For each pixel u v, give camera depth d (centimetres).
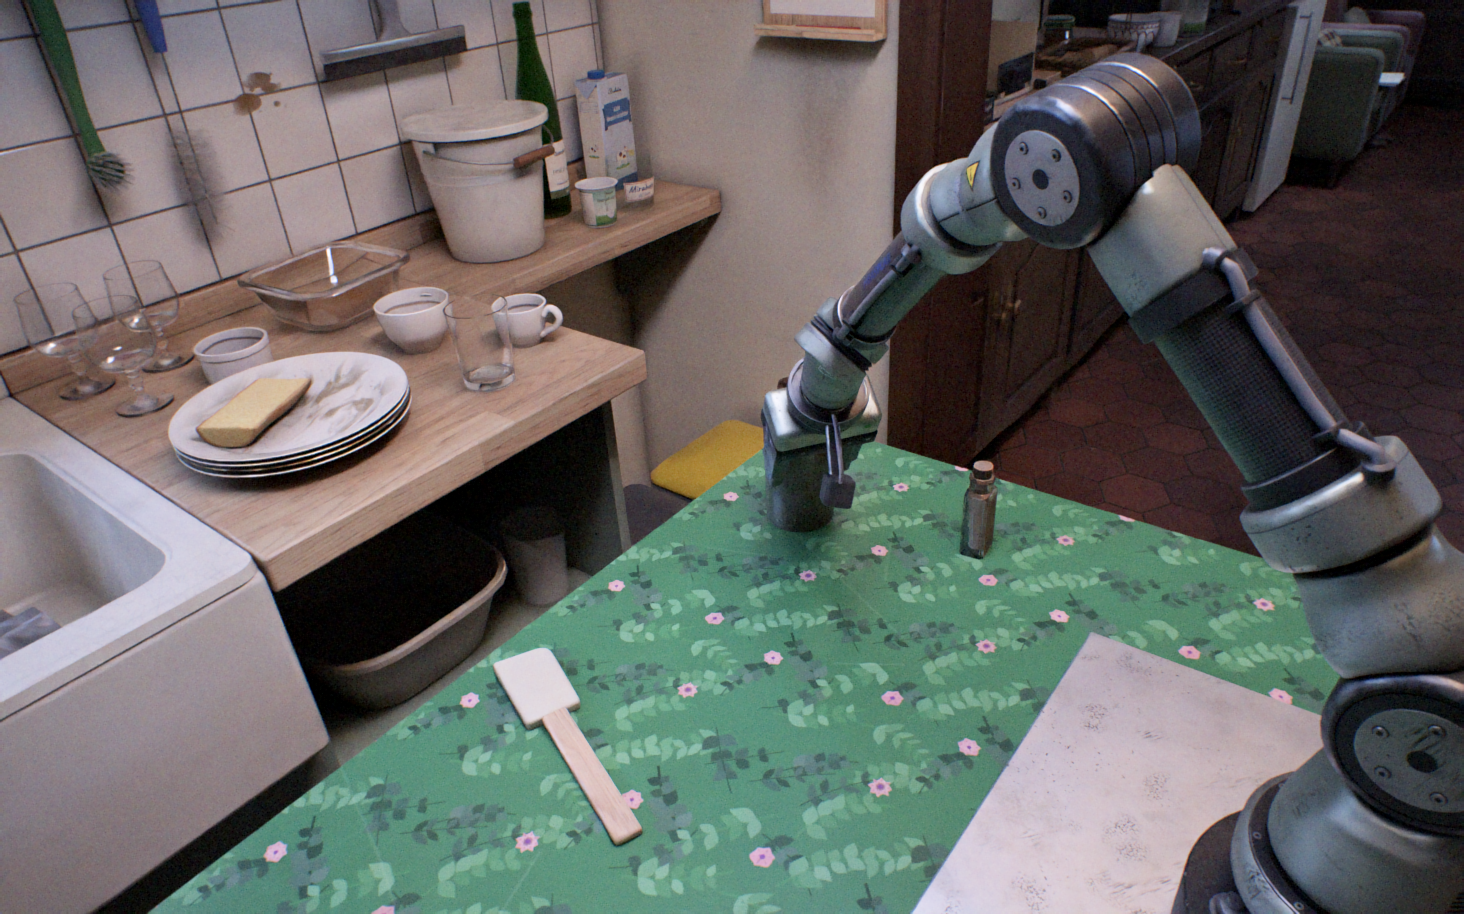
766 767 74.5
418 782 74.9
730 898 65.2
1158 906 61.3
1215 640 83.5
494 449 105.3
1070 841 65.7
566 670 84.7
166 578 85.4
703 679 82.9
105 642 78.2
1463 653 41.4
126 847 84.4
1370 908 47.1
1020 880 63.5
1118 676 78.5
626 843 69.3
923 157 148.5
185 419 102.5
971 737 75.9
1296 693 77.8
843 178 160.5
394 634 136.6
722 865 67.4
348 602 142.9
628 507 169.6
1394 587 42.4
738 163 172.3
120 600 83.1
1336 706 45.0
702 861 67.7
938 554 95.8
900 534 99.0
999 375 240.0
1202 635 84.1
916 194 56.1
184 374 121.9
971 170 50.3
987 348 228.8
